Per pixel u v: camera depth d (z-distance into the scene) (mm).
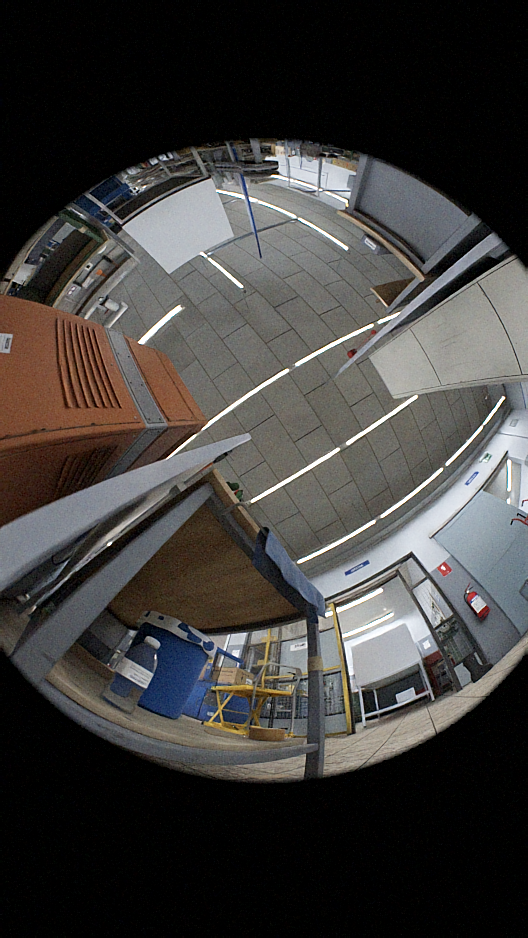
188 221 642
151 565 706
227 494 581
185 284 2815
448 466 2830
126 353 523
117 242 528
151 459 808
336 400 3105
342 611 3015
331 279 2536
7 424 89
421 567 1770
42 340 156
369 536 3070
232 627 736
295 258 2470
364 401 3042
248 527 597
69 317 244
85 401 285
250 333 3002
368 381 2957
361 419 3114
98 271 705
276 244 2383
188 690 224
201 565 660
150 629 363
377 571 2250
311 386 3104
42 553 69
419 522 2435
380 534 2749
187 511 411
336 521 3545
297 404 3192
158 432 574
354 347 2851
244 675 1282
